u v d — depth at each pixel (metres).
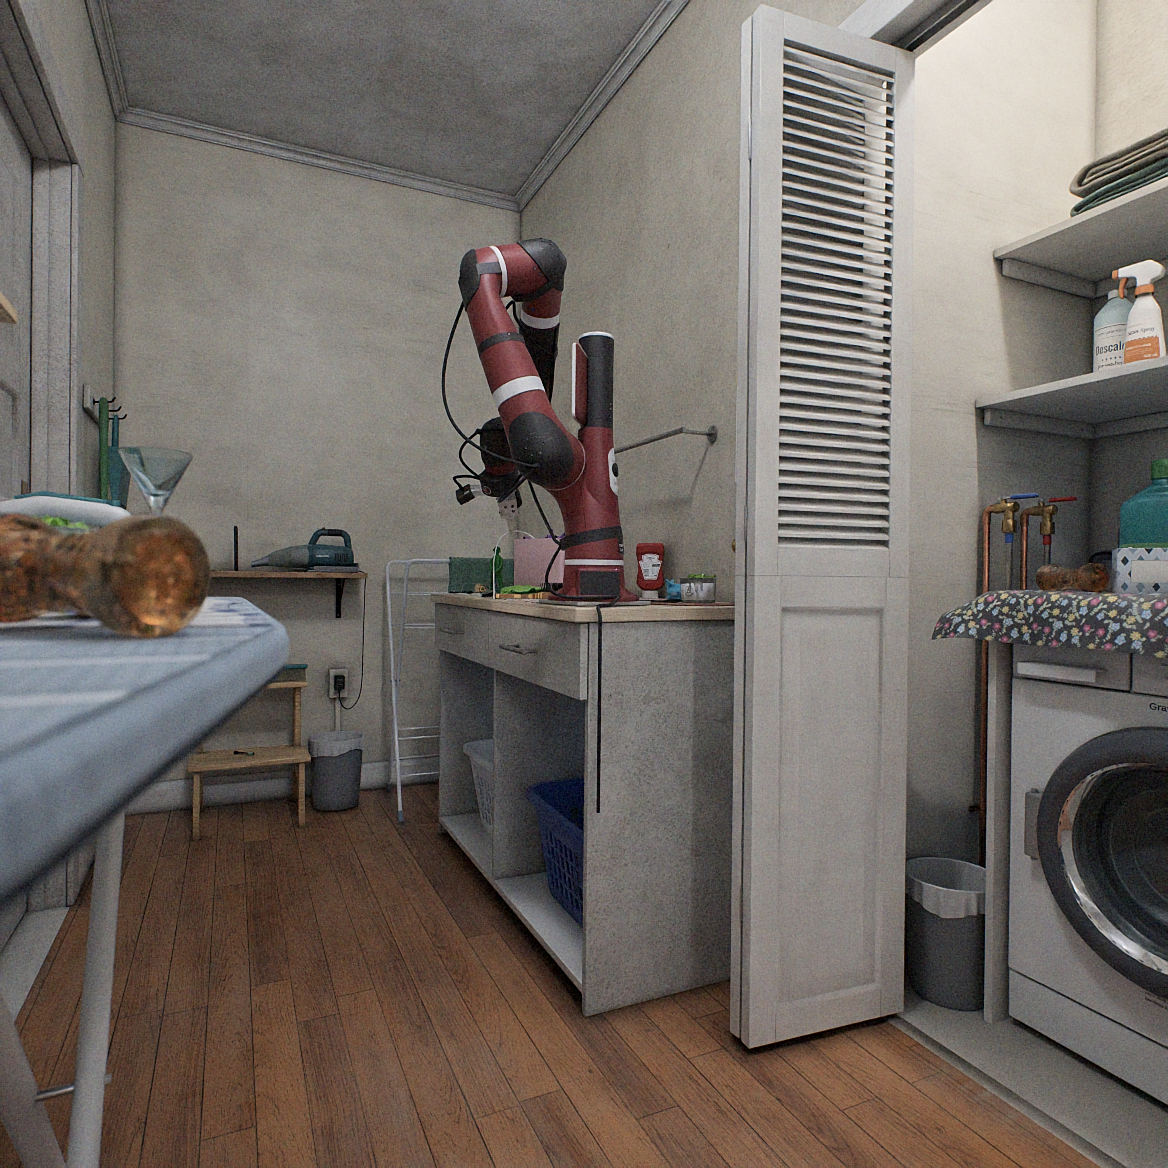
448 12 2.326
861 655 1.534
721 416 2.053
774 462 1.456
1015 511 1.788
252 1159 1.183
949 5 1.458
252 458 3.038
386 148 3.073
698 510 2.150
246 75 2.631
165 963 1.772
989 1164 1.189
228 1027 1.526
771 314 1.451
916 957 1.668
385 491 3.260
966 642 1.867
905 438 1.568
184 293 2.930
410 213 3.294
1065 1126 1.273
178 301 2.922
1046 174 1.978
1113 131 2.019
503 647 1.868
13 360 1.856
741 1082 1.376
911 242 1.569
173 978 1.707
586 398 1.713
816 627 1.497
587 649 1.571
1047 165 1.980
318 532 3.015
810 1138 1.240
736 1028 1.486
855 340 1.529
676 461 2.259
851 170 1.525
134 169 2.855
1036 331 1.967
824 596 1.500
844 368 1.516
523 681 2.158
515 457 1.565
